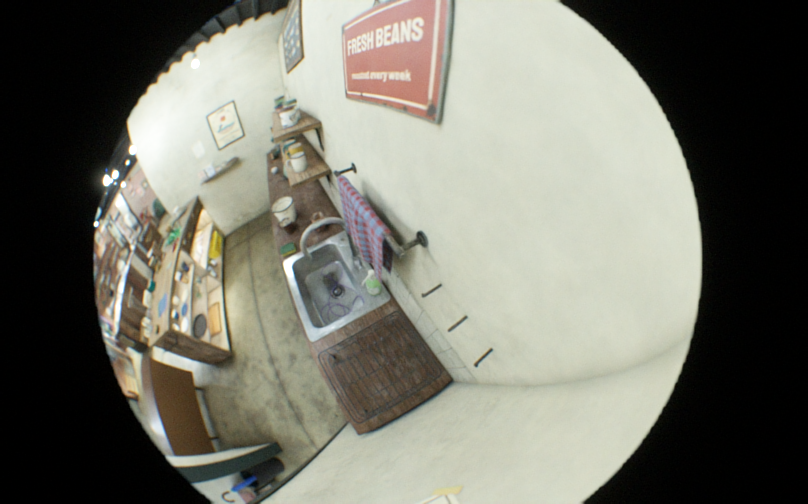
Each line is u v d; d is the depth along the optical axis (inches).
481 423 9.31
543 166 4.63
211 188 61.24
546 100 3.04
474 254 10.40
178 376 25.13
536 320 7.75
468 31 2.85
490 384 15.26
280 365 52.91
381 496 4.78
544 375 7.98
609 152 2.16
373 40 6.08
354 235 24.25
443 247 13.00
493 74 3.83
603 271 3.81
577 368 5.48
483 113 5.40
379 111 10.94
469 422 10.55
